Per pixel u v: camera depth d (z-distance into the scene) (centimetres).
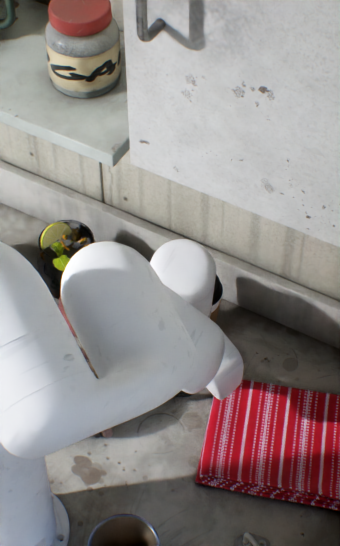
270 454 135.8
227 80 95.2
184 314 103.1
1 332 78.0
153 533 119.6
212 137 101.2
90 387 78.9
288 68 90.7
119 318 85.8
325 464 134.8
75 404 77.4
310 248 140.0
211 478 133.1
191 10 91.9
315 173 97.3
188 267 115.4
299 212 101.9
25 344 78.0
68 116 120.1
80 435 80.0
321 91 90.5
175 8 92.7
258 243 144.7
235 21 90.2
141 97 102.5
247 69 93.1
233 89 95.6
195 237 151.0
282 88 92.5
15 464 109.5
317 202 99.7
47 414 76.6
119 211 155.0
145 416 141.0
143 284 87.3
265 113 95.5
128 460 136.6
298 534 129.6
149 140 106.1
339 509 130.9
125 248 89.0
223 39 92.2
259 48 90.8
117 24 130.7
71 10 116.5
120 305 86.1
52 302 81.5
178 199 147.3
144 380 82.4
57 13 116.1
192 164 105.2
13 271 80.1
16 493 114.2
